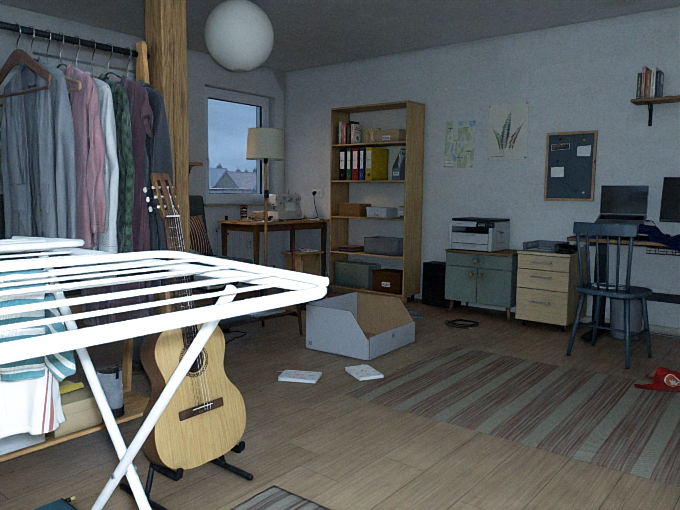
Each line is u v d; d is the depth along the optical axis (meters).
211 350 2.019
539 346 3.978
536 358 3.685
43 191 1.928
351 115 6.056
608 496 2.003
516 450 2.355
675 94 4.225
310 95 6.426
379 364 3.514
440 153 5.466
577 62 4.635
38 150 1.941
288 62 6.133
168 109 2.345
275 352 3.748
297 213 6.217
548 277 4.355
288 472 2.146
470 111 5.243
